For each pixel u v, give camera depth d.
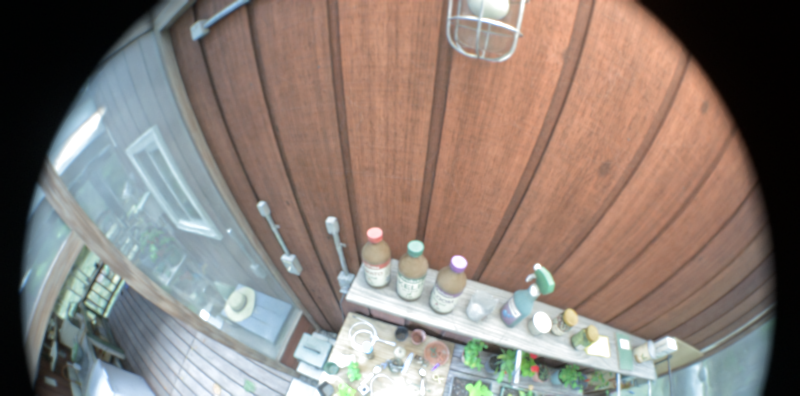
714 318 0.281
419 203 0.563
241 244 1.083
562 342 0.653
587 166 0.303
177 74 0.211
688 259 0.269
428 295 0.735
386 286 0.741
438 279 0.584
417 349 1.245
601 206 0.361
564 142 0.290
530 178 0.401
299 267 1.077
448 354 1.212
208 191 0.736
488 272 0.708
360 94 0.338
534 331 0.649
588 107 0.206
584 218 0.404
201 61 0.211
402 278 0.615
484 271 0.711
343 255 0.876
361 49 0.247
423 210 0.592
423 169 0.470
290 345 1.641
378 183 0.543
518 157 0.364
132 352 1.665
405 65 0.267
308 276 1.170
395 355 1.187
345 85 0.323
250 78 0.298
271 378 1.828
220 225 0.982
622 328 0.659
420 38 0.212
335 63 0.283
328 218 0.700
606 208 0.357
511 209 0.491
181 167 0.612
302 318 1.746
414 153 0.440
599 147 0.255
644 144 0.188
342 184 0.576
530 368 1.015
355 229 0.747
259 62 0.267
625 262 0.428
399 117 0.371
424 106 0.337
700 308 0.323
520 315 0.599
